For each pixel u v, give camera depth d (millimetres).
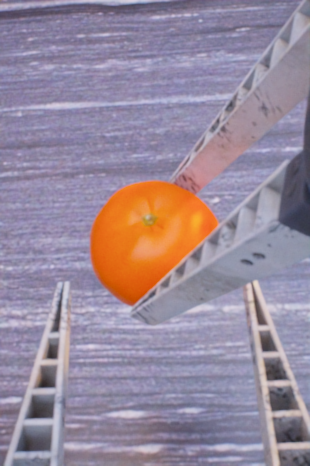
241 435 446
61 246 520
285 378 306
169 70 593
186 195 360
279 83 314
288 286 493
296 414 290
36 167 555
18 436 284
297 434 296
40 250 519
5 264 516
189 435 448
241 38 605
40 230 527
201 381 465
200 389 462
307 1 304
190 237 348
